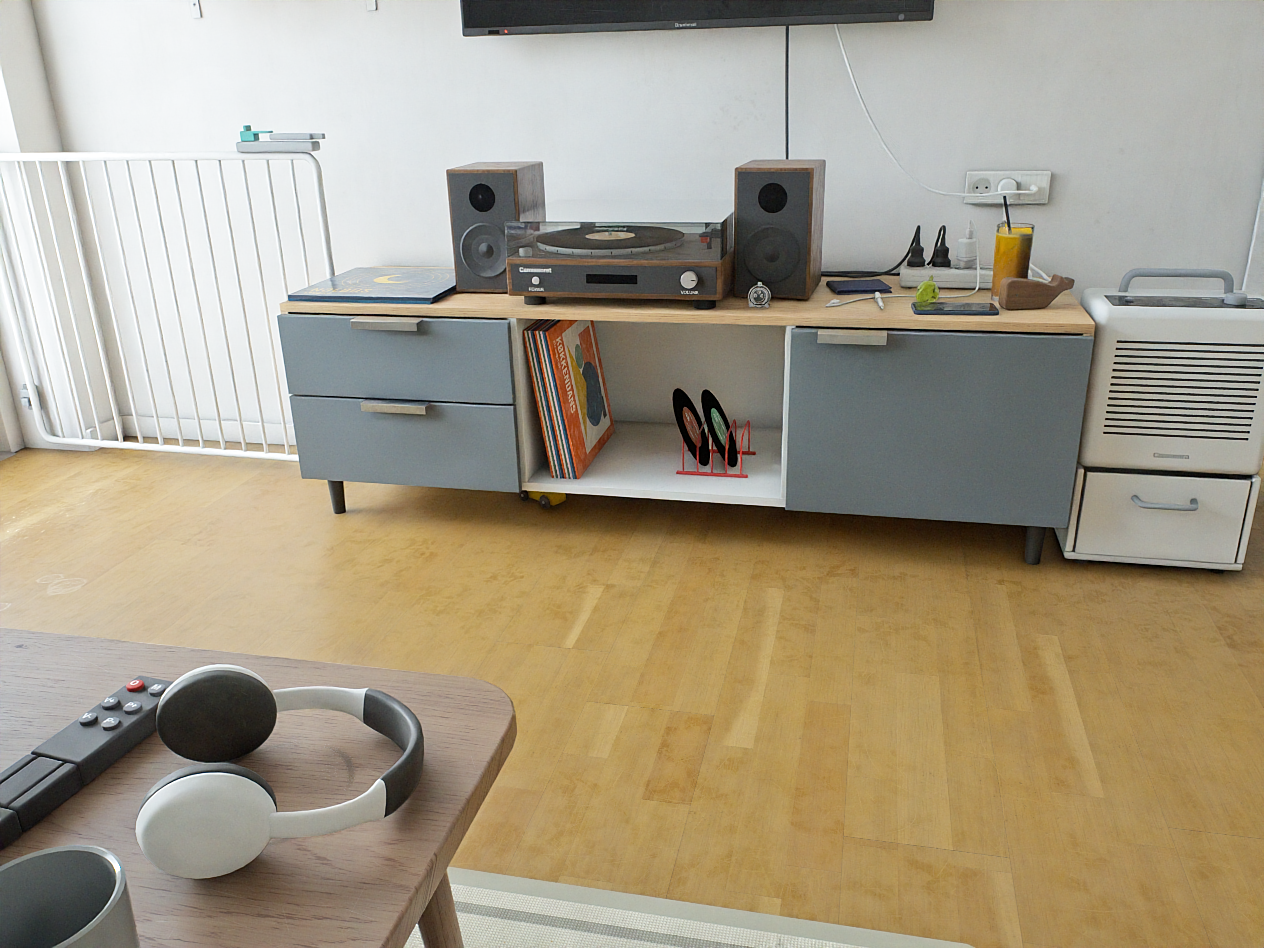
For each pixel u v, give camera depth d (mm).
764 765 1448
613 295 1975
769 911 1198
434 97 2350
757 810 1361
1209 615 1804
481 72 2306
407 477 2183
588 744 1504
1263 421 1817
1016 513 1919
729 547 2107
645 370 2450
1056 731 1505
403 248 2500
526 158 2354
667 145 2274
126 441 2825
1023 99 2087
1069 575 1956
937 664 1679
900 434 1914
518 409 2092
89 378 2638
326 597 1949
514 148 2352
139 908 639
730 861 1275
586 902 1215
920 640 1750
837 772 1430
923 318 1855
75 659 917
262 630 1838
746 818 1347
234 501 2403
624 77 2242
